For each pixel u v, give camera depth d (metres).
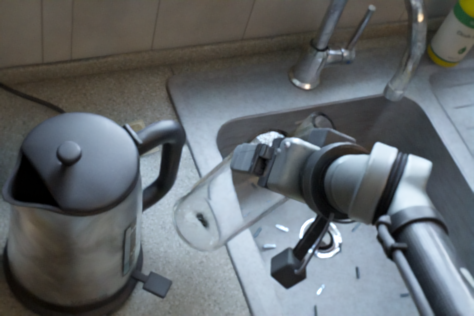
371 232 1.165
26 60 0.945
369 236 1.160
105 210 0.639
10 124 0.929
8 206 0.859
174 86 1.025
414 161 0.496
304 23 1.096
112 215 0.654
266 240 1.111
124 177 0.654
